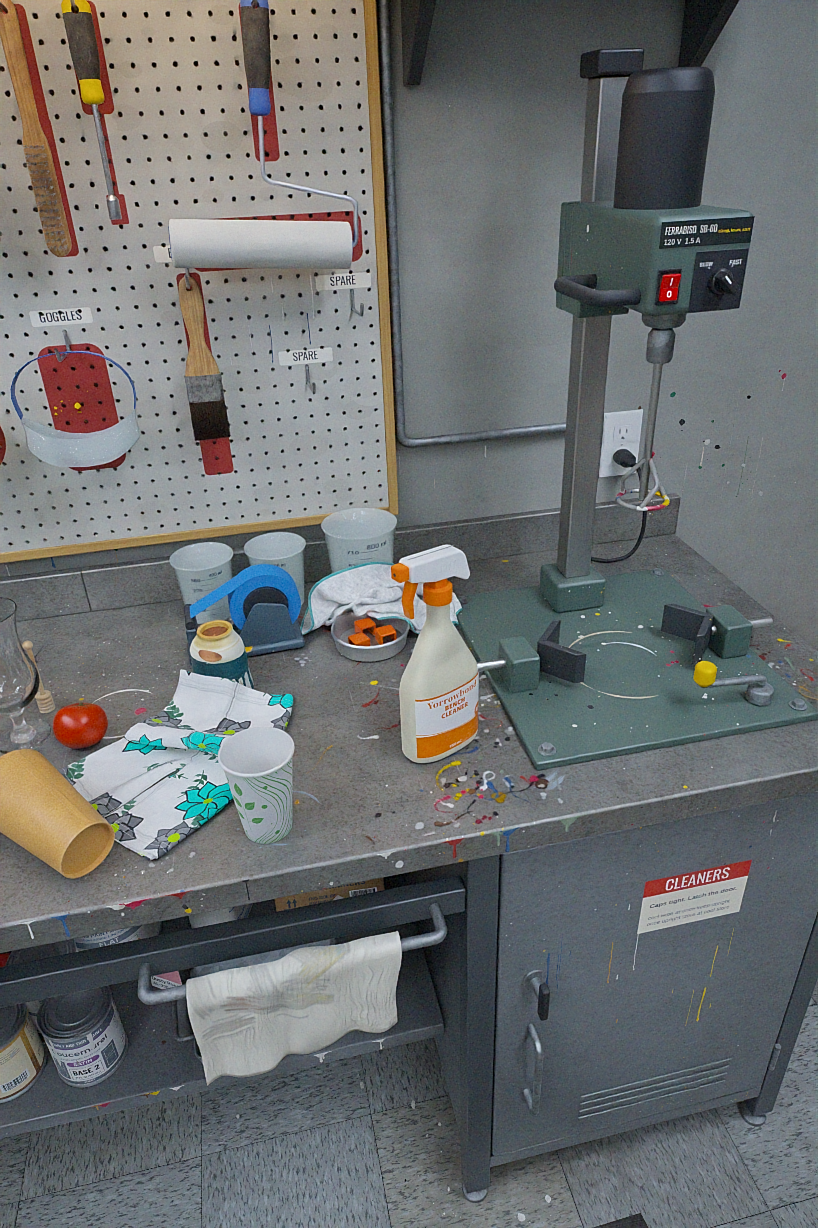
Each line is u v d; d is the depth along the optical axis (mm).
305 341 1216
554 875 1002
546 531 1469
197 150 1069
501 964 1066
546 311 1298
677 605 1168
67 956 928
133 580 1344
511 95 1140
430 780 974
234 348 1199
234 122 1063
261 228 1057
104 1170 1434
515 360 1327
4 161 1030
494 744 1027
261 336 1199
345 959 927
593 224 931
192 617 1180
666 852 1027
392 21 1068
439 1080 1549
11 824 862
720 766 977
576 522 1221
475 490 1425
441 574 898
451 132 1146
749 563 1635
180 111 1066
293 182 1111
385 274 1190
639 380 1391
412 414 1333
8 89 996
